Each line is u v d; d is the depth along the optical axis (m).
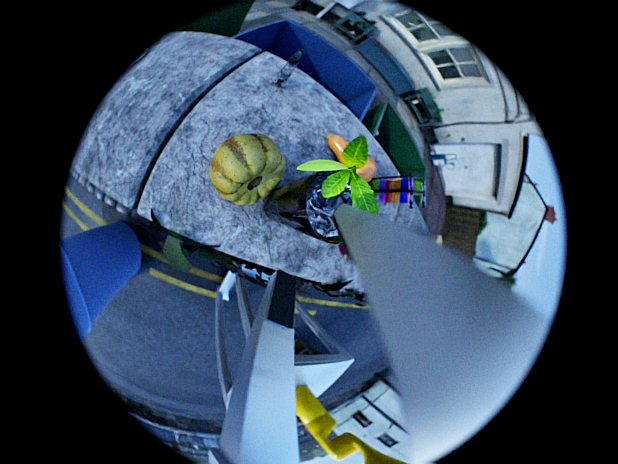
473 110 0.971
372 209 0.090
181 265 0.173
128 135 0.065
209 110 0.141
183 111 0.119
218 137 0.165
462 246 3.667
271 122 0.199
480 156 1.910
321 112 0.236
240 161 0.119
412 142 0.622
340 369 0.469
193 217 0.175
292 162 0.235
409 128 2.071
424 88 1.348
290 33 0.192
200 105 0.129
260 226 0.234
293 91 0.196
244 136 0.120
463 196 3.464
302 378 0.355
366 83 0.406
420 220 0.575
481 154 1.832
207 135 0.155
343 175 0.090
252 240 0.232
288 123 0.213
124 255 0.422
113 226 0.368
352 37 0.809
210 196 0.182
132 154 0.086
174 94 0.089
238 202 0.163
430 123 1.951
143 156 0.102
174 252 0.164
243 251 0.228
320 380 0.418
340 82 0.451
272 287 0.070
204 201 0.179
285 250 0.267
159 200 0.138
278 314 0.058
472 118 1.155
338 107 0.252
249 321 0.418
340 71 0.384
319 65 0.375
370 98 0.400
